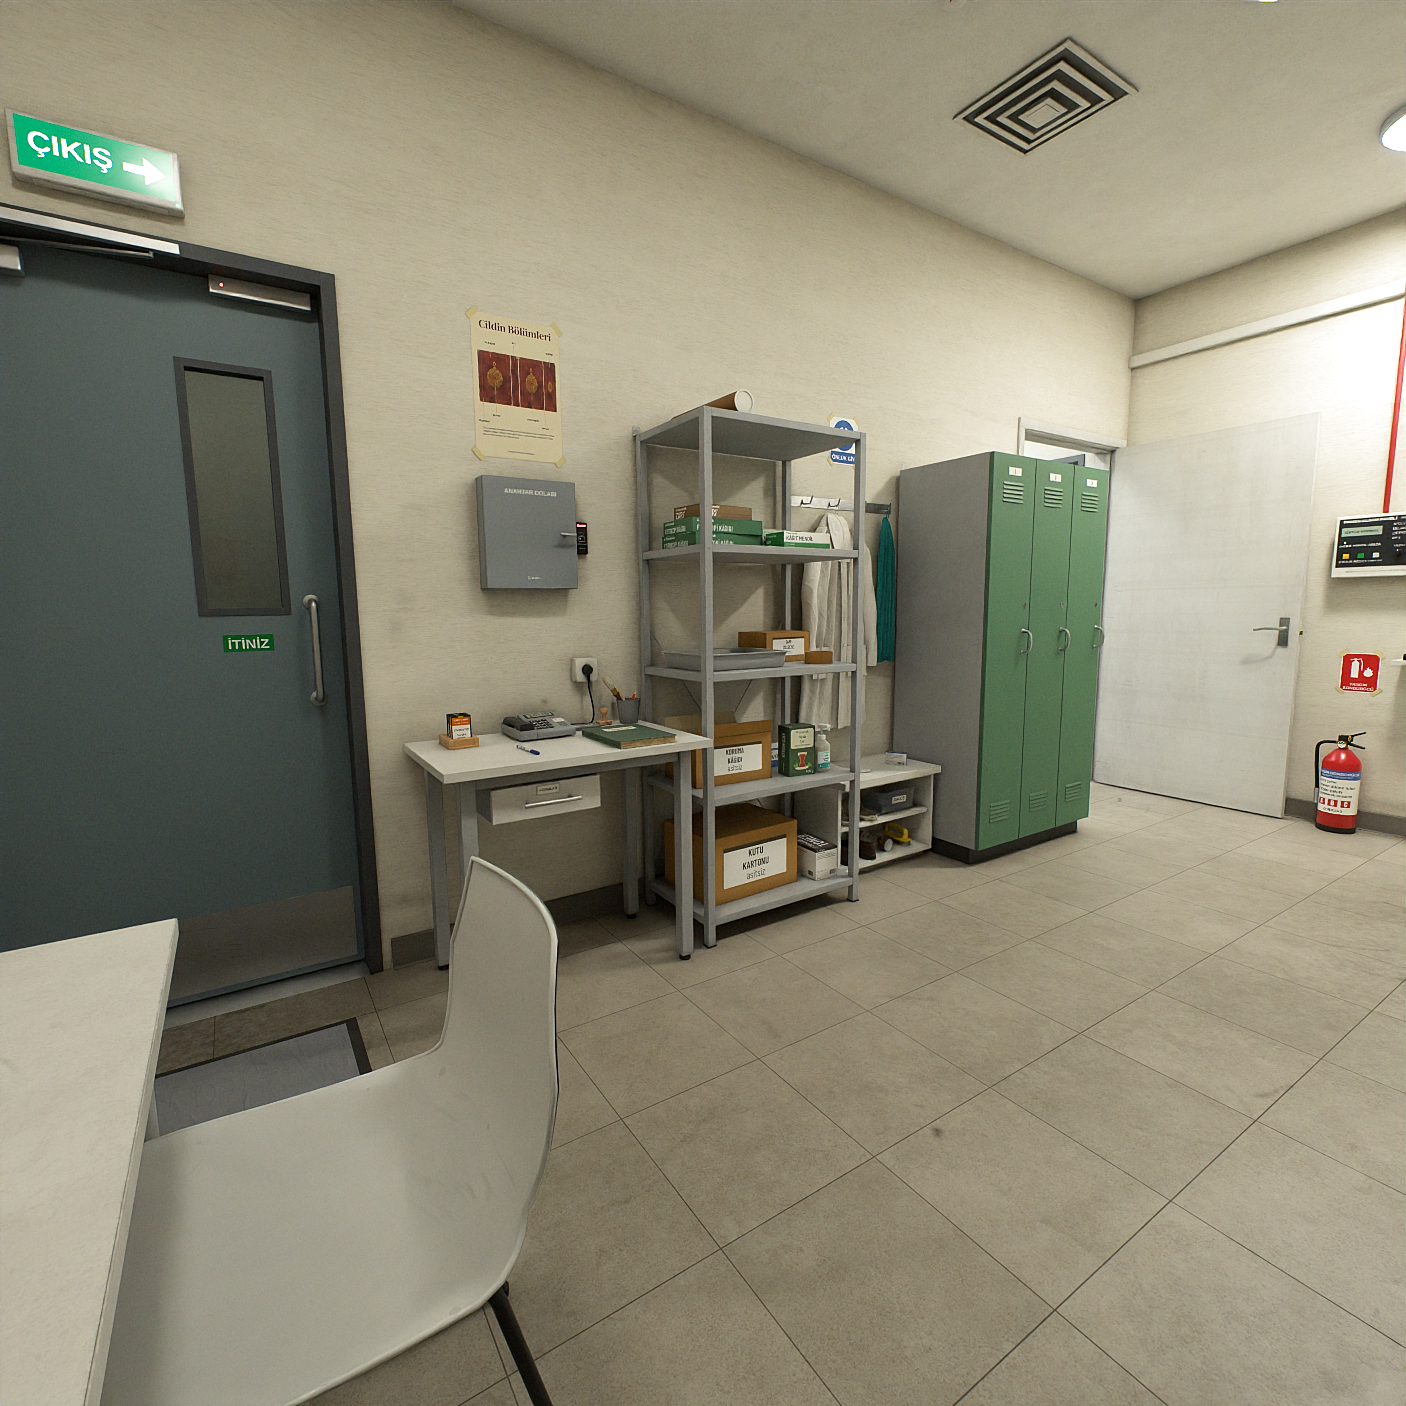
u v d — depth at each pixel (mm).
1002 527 3024
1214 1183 1441
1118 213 3376
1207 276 4029
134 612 1981
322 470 2193
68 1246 489
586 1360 1116
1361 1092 1702
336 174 2048
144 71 1804
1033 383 3887
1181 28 2290
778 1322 1172
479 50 2220
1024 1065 1816
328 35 2005
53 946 931
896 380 3328
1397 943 2435
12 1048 713
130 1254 804
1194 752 4150
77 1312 442
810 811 3120
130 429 1938
